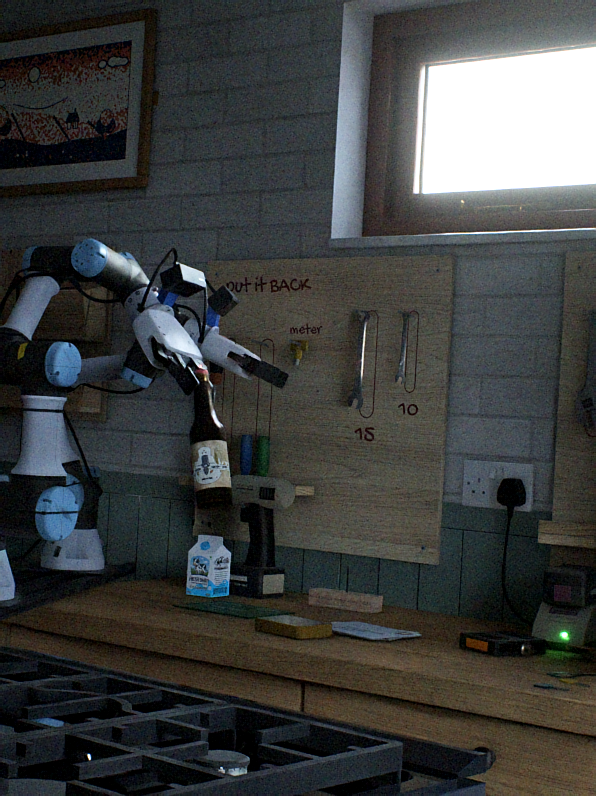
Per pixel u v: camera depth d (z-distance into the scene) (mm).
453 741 2164
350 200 3096
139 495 3345
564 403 2695
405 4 3044
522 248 2777
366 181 3124
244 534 3138
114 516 3388
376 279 2959
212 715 1567
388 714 2234
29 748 1386
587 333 2673
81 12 3523
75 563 2999
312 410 3042
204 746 1426
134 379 2897
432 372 2870
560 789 2057
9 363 2471
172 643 2461
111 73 3439
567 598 2462
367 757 1425
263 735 1488
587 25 2854
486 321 2817
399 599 2909
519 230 2892
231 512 3162
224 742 1630
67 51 3531
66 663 1902
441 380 2856
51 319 3432
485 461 2797
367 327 2967
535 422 2745
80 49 3505
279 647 2327
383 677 2204
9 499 2453
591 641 2474
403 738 1556
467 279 2846
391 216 3111
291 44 3133
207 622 2554
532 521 2738
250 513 2947
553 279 2735
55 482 2447
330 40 3070
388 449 2924
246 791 1299
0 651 1882
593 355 2628
